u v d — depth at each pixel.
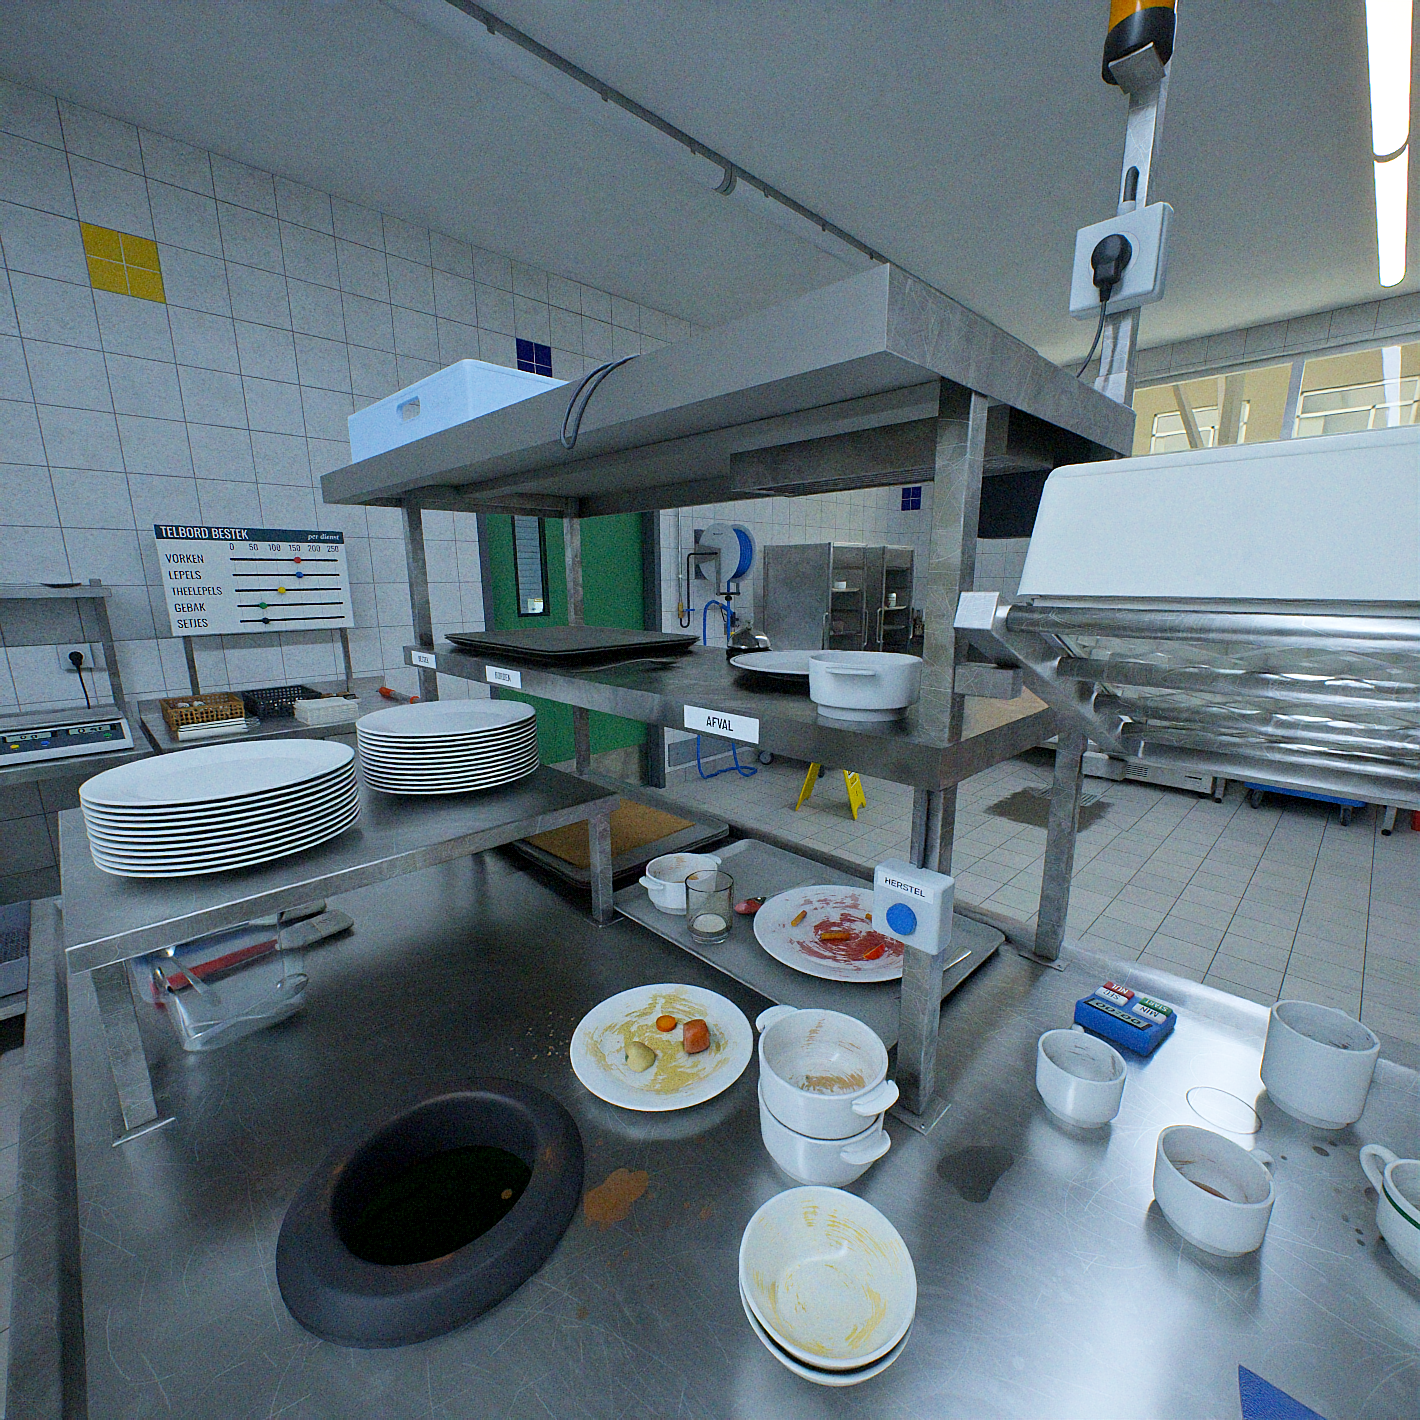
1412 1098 0.694
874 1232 0.504
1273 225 2.959
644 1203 0.581
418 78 2.065
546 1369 0.460
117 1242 0.549
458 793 1.014
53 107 2.136
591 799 0.986
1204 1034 0.791
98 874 0.742
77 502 2.310
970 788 4.445
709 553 4.235
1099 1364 0.462
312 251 2.673
